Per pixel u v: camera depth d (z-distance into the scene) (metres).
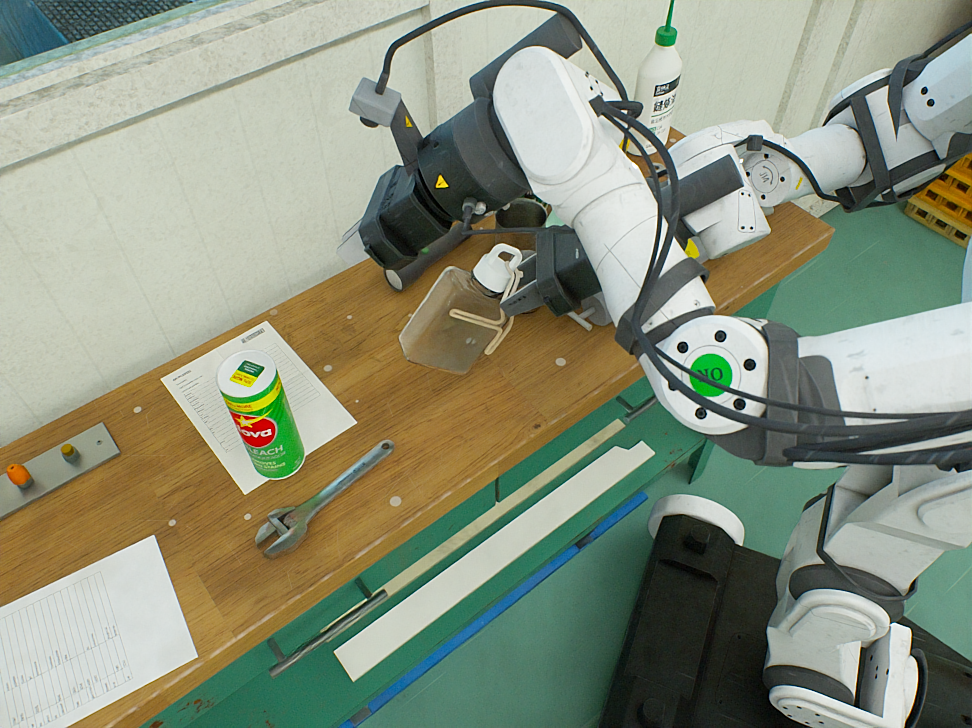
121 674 0.840
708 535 1.534
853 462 0.436
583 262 0.822
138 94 0.877
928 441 0.472
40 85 0.833
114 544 0.935
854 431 0.410
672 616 1.493
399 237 0.701
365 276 1.213
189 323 1.157
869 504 0.912
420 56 1.120
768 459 0.487
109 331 1.076
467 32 1.147
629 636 1.479
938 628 1.667
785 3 1.634
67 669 0.844
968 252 0.730
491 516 1.609
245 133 1.018
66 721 0.811
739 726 1.390
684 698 1.389
